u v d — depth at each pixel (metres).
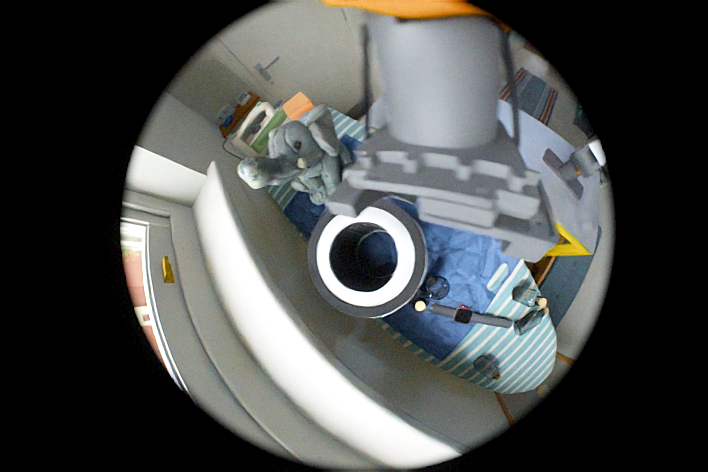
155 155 0.157
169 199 0.239
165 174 0.201
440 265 0.341
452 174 0.055
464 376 0.278
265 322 0.197
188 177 0.261
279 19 0.388
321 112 0.254
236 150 0.660
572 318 0.420
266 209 0.492
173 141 0.230
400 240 0.221
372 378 0.232
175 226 0.229
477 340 0.291
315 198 0.397
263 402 0.138
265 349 0.191
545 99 1.029
